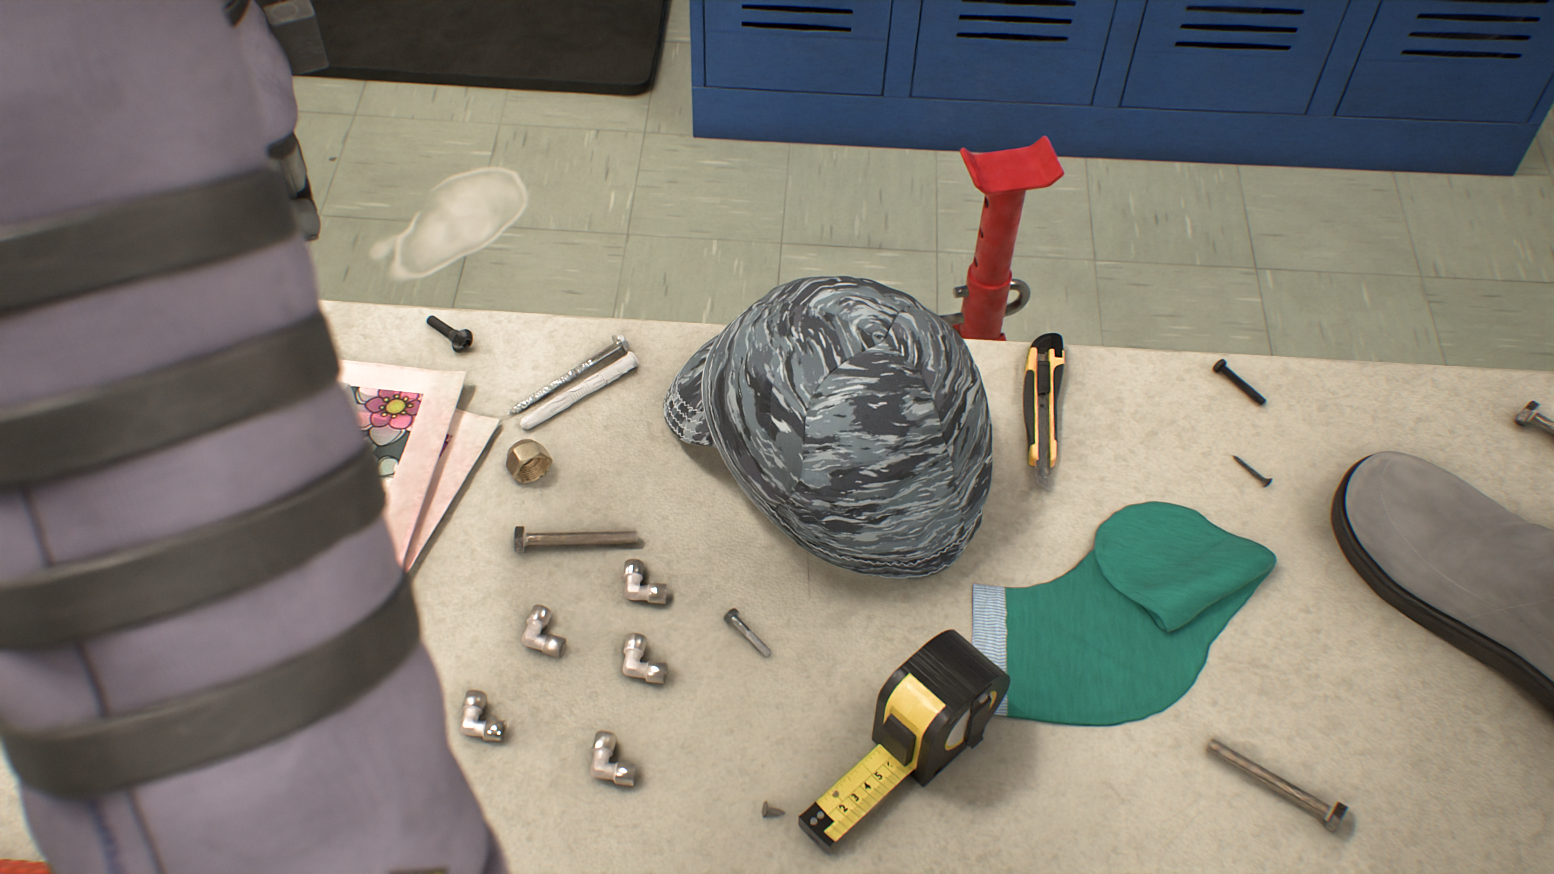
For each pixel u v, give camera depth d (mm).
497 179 2346
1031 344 1136
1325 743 948
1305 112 2299
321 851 334
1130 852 903
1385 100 2264
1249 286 2216
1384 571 1007
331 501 335
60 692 319
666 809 917
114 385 303
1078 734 950
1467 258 2252
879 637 991
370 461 353
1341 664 983
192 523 313
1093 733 950
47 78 293
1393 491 1006
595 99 2465
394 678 349
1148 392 1122
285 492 327
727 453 1001
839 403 923
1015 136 2361
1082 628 994
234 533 316
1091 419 1105
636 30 2568
